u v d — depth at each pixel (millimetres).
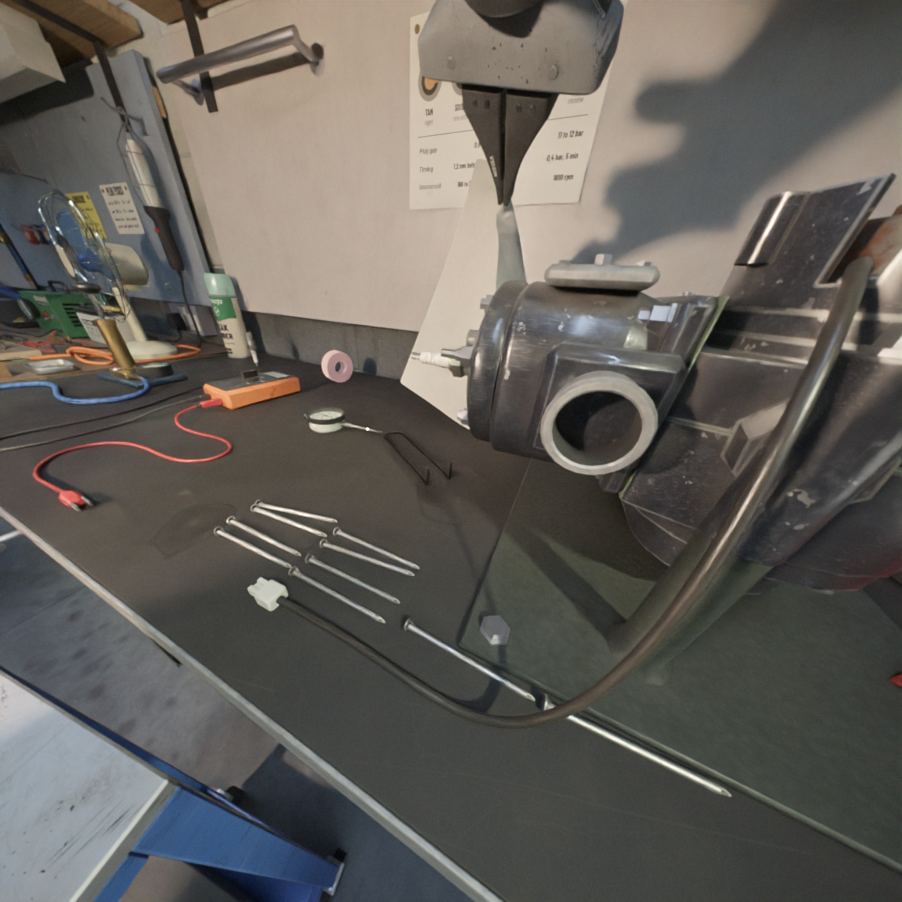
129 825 154
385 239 580
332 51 476
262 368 763
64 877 140
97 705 857
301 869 395
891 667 191
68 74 748
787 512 108
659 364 127
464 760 146
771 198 124
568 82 182
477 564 251
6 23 568
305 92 519
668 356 127
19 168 959
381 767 142
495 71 192
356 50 463
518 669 177
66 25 598
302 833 679
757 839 129
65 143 821
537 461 402
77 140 797
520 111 210
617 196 418
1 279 1424
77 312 895
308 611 200
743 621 213
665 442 154
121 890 157
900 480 113
